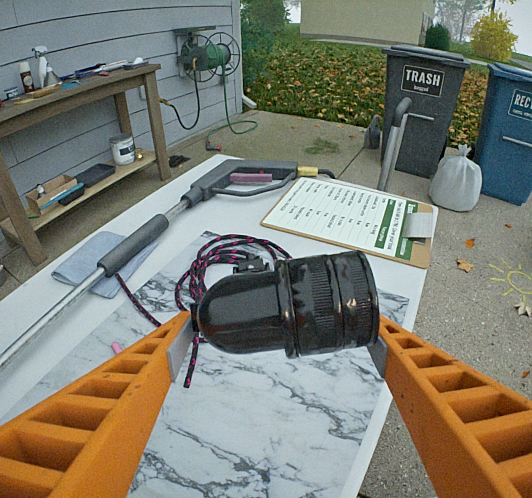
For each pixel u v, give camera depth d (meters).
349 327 0.080
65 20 1.665
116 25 2.008
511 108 1.810
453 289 1.506
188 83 2.902
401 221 0.632
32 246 1.592
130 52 2.215
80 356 0.390
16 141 1.697
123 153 2.170
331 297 0.080
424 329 1.323
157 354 0.079
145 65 1.909
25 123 1.377
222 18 2.949
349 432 0.320
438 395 0.057
